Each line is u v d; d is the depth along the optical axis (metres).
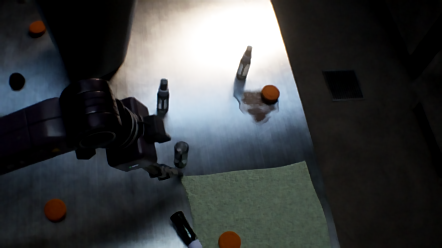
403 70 2.365
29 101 0.941
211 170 0.918
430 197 1.980
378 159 2.048
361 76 2.294
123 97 0.978
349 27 2.470
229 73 1.050
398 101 2.245
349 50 2.377
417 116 2.214
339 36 2.420
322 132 2.081
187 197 0.880
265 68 1.073
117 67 1.009
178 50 1.065
